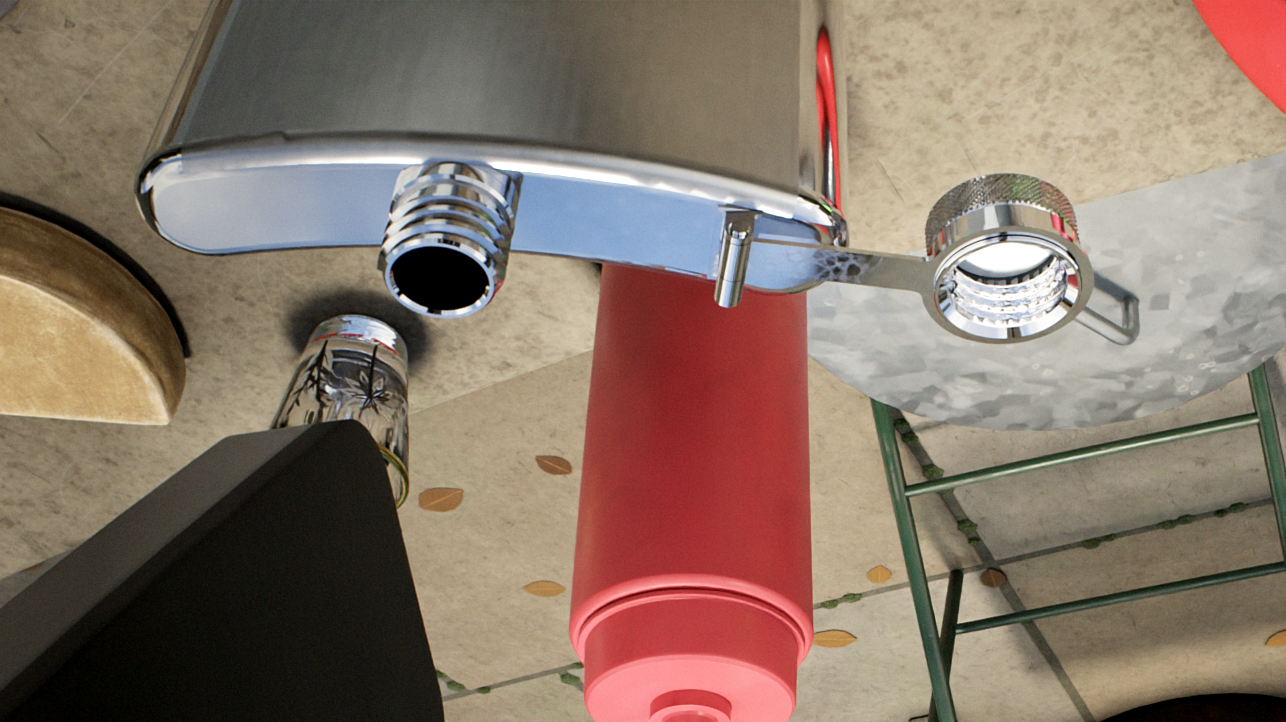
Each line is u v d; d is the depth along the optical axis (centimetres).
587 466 29.8
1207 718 196.8
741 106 20.8
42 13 28.5
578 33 20.3
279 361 41.9
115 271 36.1
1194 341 81.3
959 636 177.7
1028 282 22.8
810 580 29.9
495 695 183.1
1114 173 37.8
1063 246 20.9
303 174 18.6
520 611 163.5
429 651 7.5
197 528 5.1
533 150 19.1
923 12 32.4
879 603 168.7
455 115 18.9
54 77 30.4
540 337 42.4
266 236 19.6
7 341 35.1
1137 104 35.5
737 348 30.2
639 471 28.4
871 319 78.0
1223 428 124.6
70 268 34.6
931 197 38.3
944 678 133.4
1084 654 184.7
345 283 39.1
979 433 138.9
